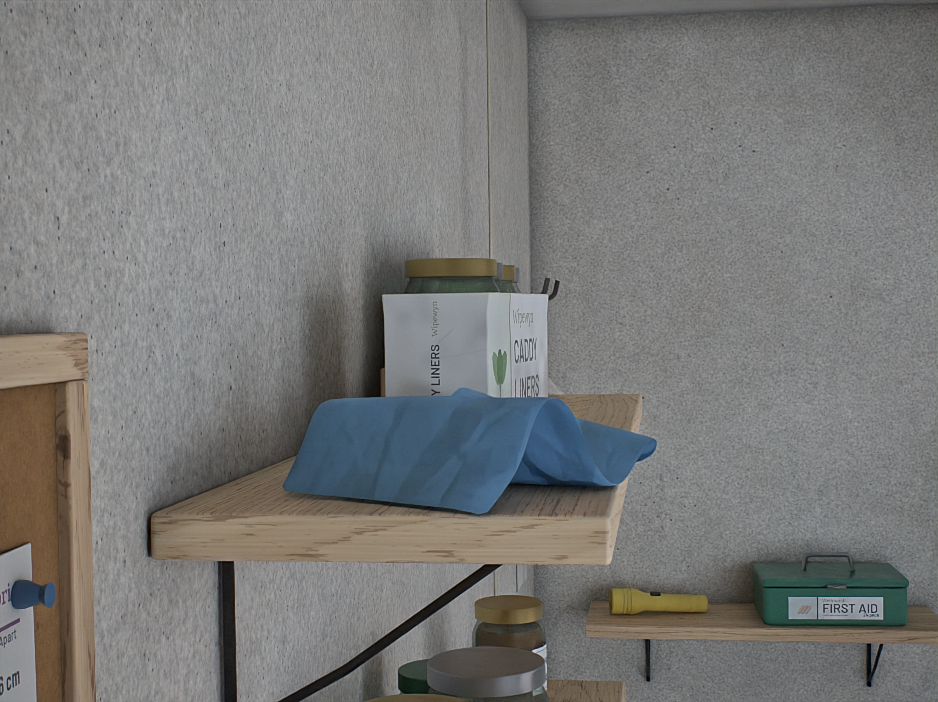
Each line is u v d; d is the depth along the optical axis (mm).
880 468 2313
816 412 2324
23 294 493
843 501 2323
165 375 633
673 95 2339
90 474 517
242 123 753
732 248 2334
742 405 2340
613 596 2255
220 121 715
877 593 2159
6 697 457
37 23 507
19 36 492
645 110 2346
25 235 495
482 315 811
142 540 603
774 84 2315
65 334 498
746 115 2323
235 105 741
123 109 587
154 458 619
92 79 555
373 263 1090
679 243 2346
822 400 2322
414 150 1274
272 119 811
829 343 2317
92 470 551
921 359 2297
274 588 806
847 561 2325
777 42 2312
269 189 803
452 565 1478
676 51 2335
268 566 794
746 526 2346
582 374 2376
